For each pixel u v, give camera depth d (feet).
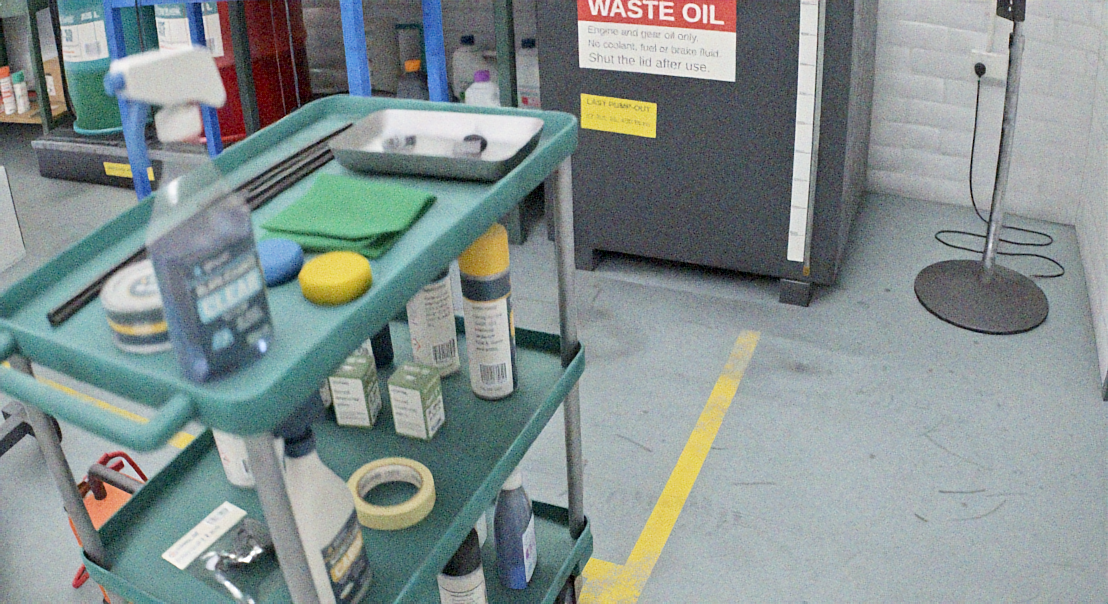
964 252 8.749
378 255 3.048
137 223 3.335
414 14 11.270
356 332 2.583
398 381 3.870
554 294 8.329
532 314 8.044
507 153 3.749
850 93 7.029
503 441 3.954
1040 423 6.336
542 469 6.269
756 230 7.820
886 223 9.358
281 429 2.687
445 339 4.293
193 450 3.821
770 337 7.578
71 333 2.701
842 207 7.563
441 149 3.824
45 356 2.523
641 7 7.295
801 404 6.766
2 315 2.751
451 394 4.264
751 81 7.233
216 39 10.066
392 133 3.753
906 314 7.790
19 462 6.305
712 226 7.966
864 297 8.071
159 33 10.342
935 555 5.309
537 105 10.176
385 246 3.096
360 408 4.002
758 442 6.412
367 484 3.682
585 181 8.246
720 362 7.297
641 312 8.004
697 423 6.635
